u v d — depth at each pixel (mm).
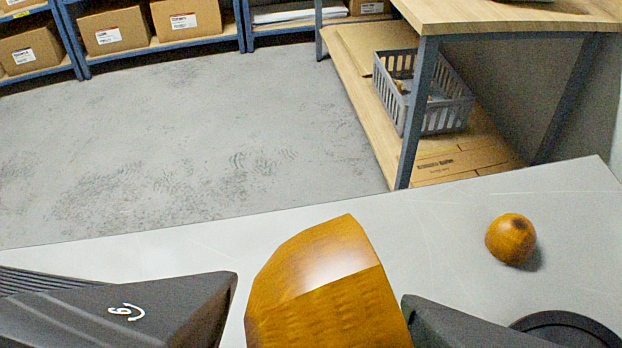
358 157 1792
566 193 453
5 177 1761
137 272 395
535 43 1299
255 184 1694
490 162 1427
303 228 431
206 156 1820
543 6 909
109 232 1529
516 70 1446
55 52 2194
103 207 1620
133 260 405
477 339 63
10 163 1832
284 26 2424
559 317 325
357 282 75
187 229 433
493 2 906
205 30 2345
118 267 399
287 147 1847
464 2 897
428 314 78
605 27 884
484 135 1553
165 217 1580
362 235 82
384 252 408
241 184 1696
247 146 1859
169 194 1665
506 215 400
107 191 1683
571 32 931
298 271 80
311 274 78
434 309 83
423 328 77
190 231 431
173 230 432
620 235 405
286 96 2123
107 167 1788
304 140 1878
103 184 1713
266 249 414
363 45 2010
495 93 1623
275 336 76
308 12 2453
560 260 389
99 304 54
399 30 2129
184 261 404
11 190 1698
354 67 1908
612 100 995
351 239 82
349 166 1754
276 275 83
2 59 2116
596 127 1080
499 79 1574
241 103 2092
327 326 72
